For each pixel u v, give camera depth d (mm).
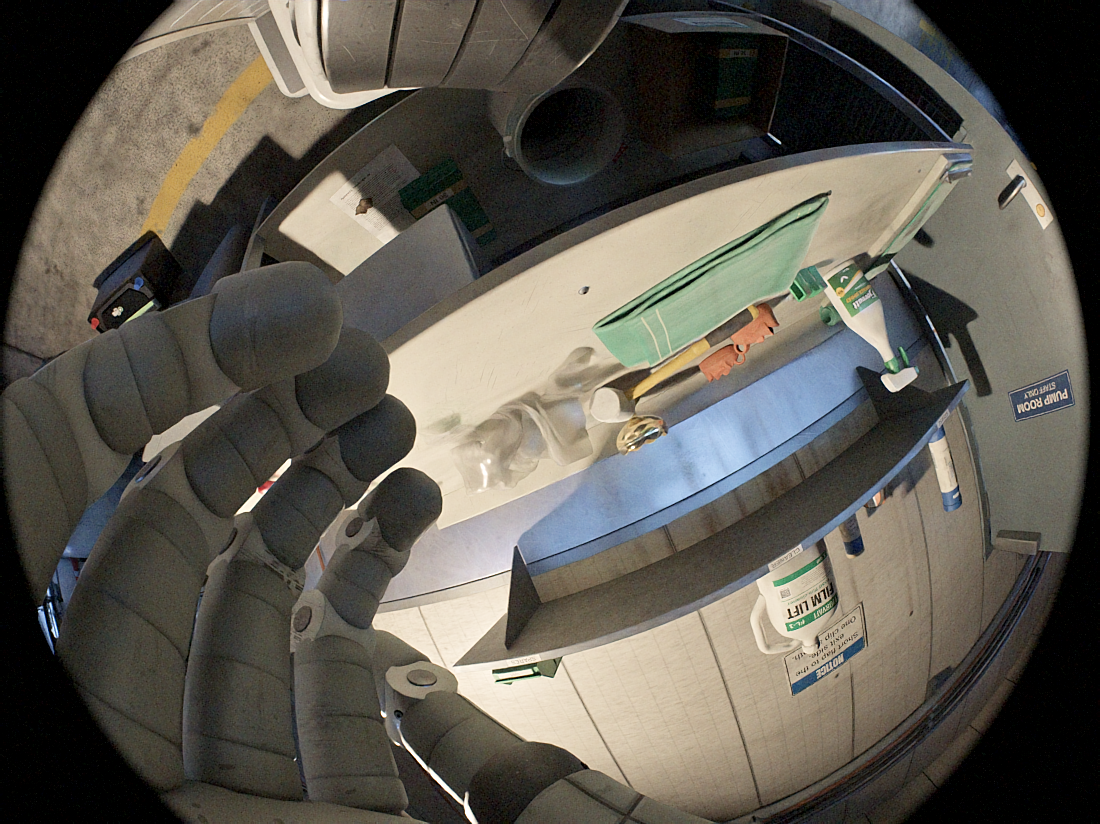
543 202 843
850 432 617
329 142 539
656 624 422
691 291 262
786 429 681
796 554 379
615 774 562
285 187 575
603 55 428
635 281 247
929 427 321
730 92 487
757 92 474
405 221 713
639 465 774
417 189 601
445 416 352
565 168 544
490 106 460
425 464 501
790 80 508
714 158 817
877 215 248
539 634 545
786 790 328
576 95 466
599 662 687
